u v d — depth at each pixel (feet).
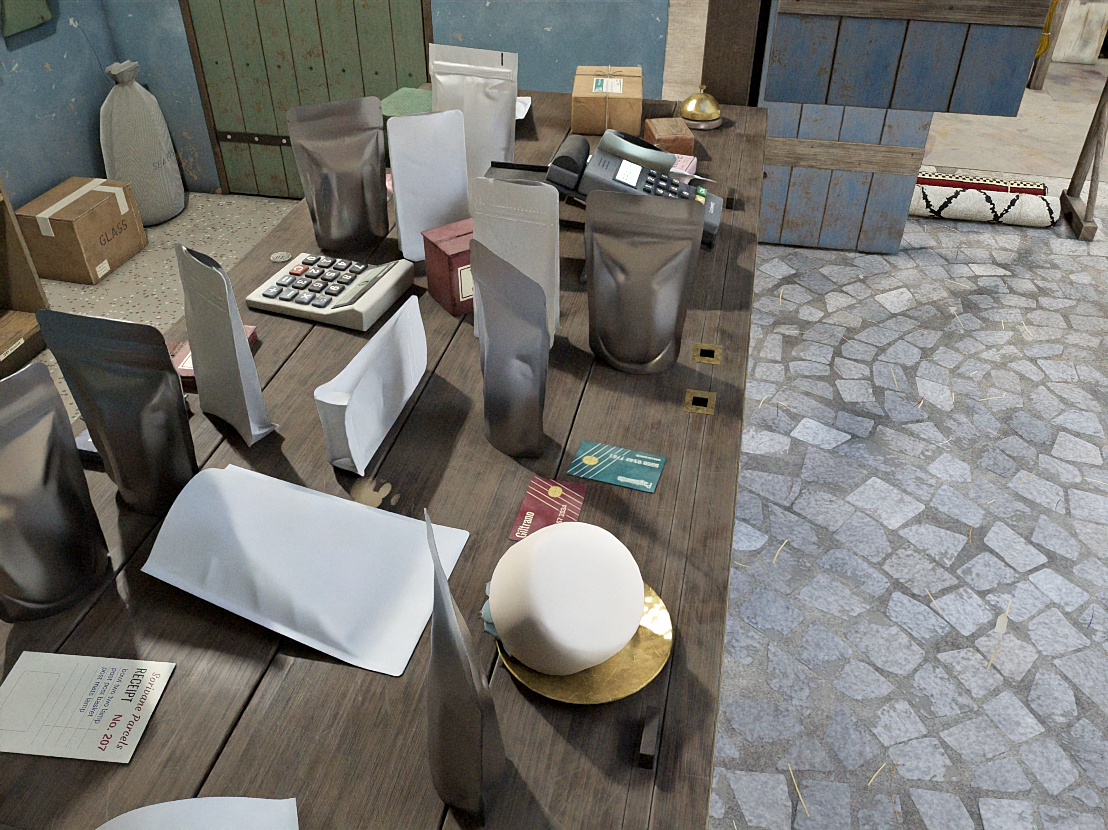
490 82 3.949
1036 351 8.470
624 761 2.054
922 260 9.893
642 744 2.023
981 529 6.606
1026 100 14.174
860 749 5.179
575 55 9.293
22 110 9.150
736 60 5.412
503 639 2.165
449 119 3.676
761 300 9.207
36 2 8.983
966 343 8.576
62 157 9.801
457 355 3.366
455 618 1.587
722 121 5.335
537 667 2.160
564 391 3.187
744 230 4.191
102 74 10.231
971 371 8.204
